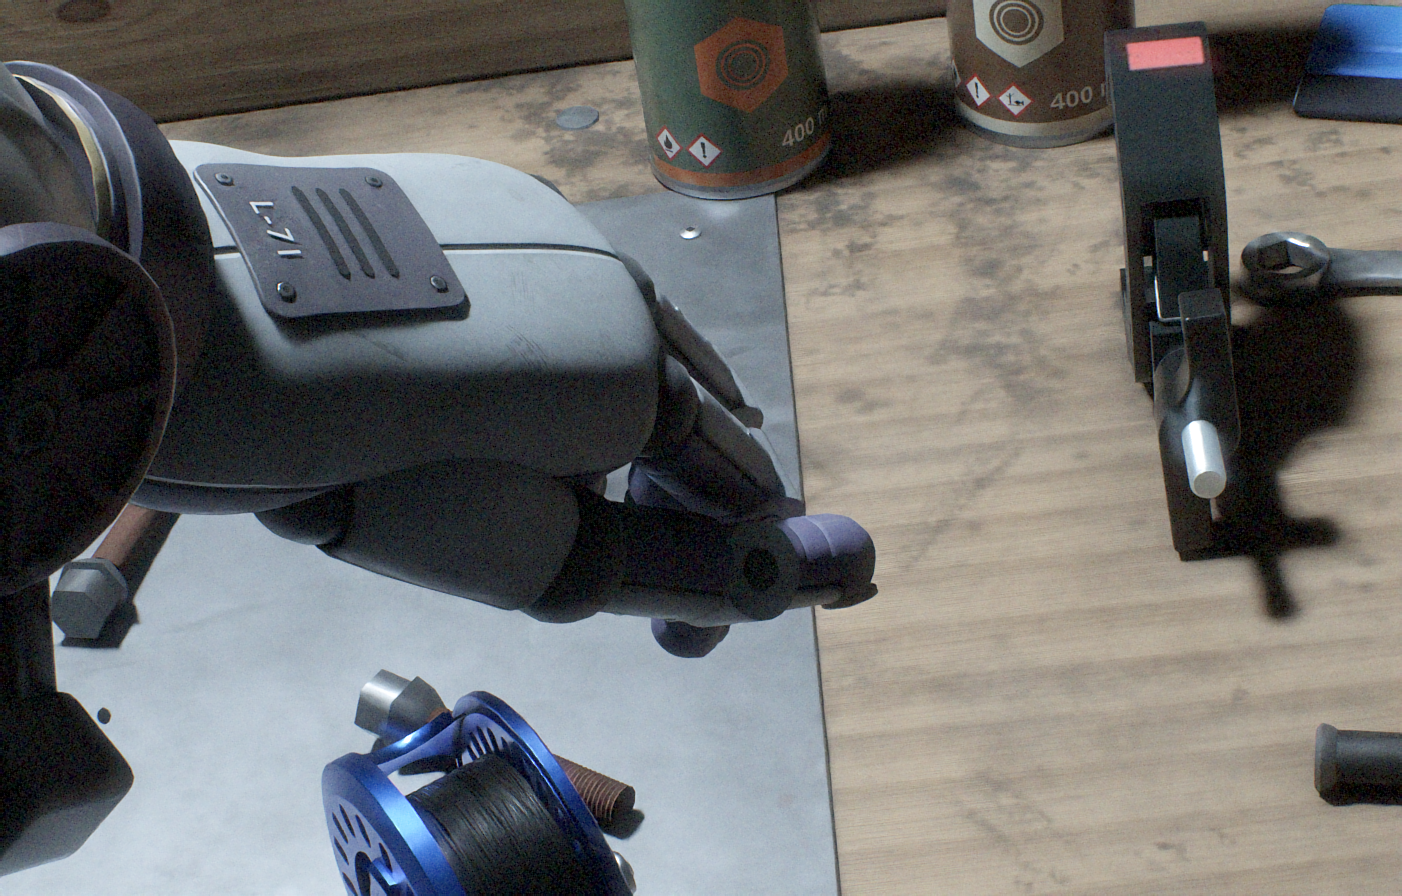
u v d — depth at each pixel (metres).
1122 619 0.831
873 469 0.900
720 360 0.572
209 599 0.890
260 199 0.481
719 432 0.536
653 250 1.009
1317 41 1.051
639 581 0.523
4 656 0.408
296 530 0.488
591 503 0.517
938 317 0.958
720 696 0.825
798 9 1.001
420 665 0.853
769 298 0.977
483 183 0.520
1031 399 0.917
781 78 1.006
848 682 0.825
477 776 0.689
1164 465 0.832
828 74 1.090
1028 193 1.009
